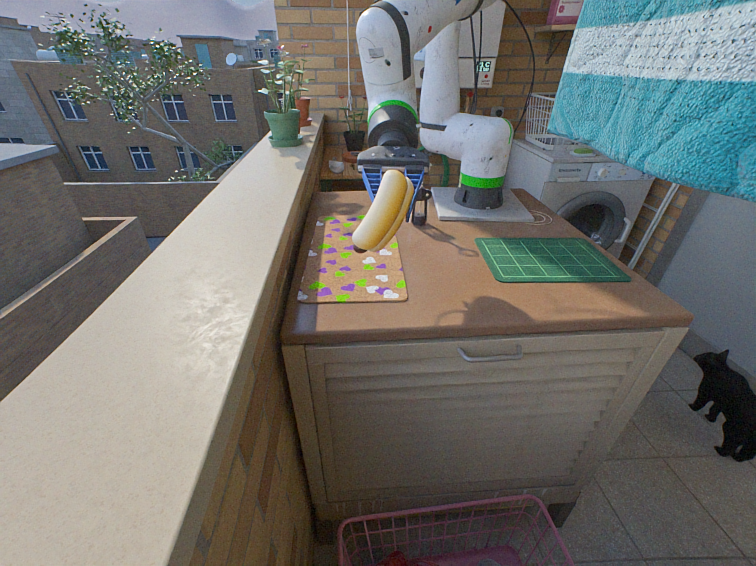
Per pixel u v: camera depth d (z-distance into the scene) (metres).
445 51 0.992
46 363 0.402
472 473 0.938
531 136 2.227
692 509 1.214
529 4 1.921
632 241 2.207
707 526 1.174
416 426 0.816
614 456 1.360
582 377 0.771
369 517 0.941
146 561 0.246
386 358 0.679
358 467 0.896
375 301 0.706
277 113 1.266
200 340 0.434
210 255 0.617
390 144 0.665
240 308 0.489
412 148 0.661
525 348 0.691
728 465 1.344
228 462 0.405
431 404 0.774
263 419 0.565
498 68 2.072
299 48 1.950
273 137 1.347
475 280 0.775
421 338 0.656
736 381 1.363
